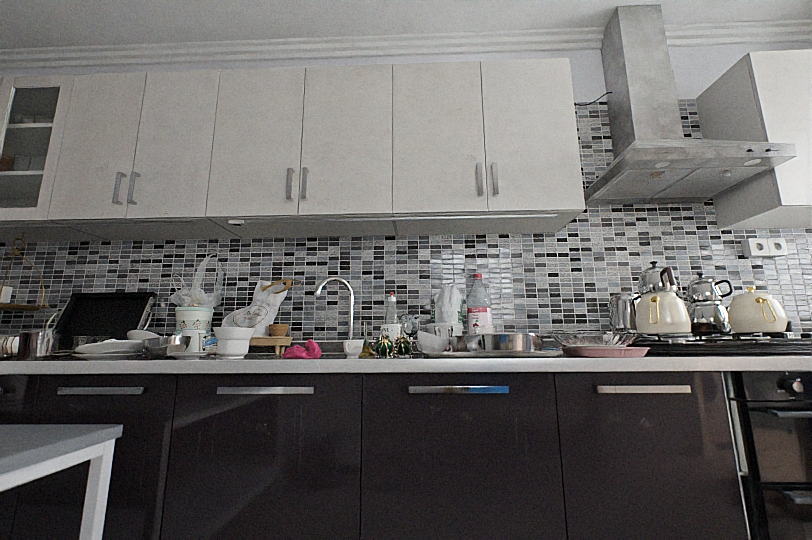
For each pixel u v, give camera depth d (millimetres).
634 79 1777
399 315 1800
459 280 1823
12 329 1859
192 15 1902
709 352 1239
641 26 1835
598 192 1712
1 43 2070
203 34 2020
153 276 1885
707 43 2006
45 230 1754
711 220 1834
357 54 2070
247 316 1665
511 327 1769
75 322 1792
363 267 1853
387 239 1877
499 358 1123
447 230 1803
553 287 1799
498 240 1854
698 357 1098
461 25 1975
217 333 1259
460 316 1642
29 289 1896
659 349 1292
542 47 2035
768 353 1353
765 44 2010
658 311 1314
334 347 1763
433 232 1835
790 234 1806
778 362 1086
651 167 1466
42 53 2118
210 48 2084
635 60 1800
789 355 1184
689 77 1989
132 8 1860
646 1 1843
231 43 2058
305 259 1873
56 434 952
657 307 1294
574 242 1838
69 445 899
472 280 1820
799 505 1007
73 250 1929
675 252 1810
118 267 1901
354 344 1249
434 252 1855
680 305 1309
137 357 1429
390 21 1947
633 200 1813
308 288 1843
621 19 1847
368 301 1819
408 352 1300
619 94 1850
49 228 1725
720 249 1804
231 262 1884
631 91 1766
